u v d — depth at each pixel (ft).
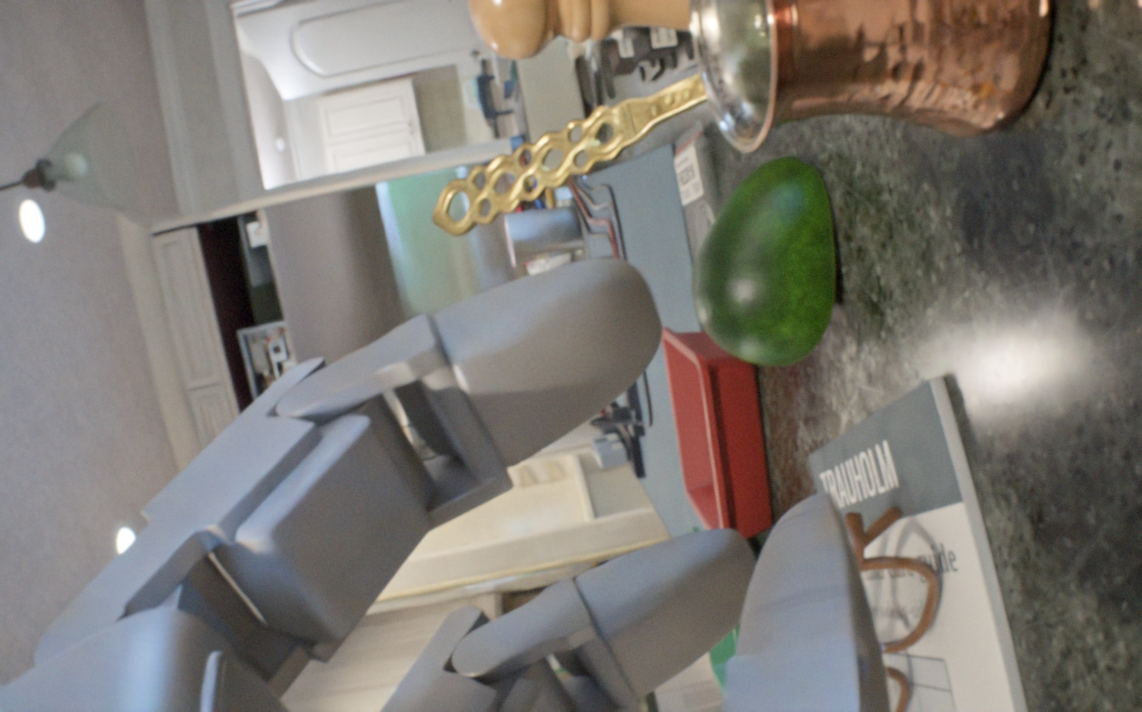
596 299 0.401
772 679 0.275
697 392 1.957
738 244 1.123
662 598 0.477
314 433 0.361
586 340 0.399
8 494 6.396
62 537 7.141
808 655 0.277
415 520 0.382
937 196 0.825
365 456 0.360
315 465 0.346
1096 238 0.589
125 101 10.290
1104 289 0.591
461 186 0.954
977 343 0.805
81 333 8.286
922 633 0.974
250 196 12.162
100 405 8.453
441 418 0.420
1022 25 0.563
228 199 12.187
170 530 0.331
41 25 8.042
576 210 4.222
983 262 0.764
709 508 1.883
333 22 12.861
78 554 7.364
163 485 9.697
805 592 0.306
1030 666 0.786
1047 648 0.750
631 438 3.583
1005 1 0.558
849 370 1.166
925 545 0.965
